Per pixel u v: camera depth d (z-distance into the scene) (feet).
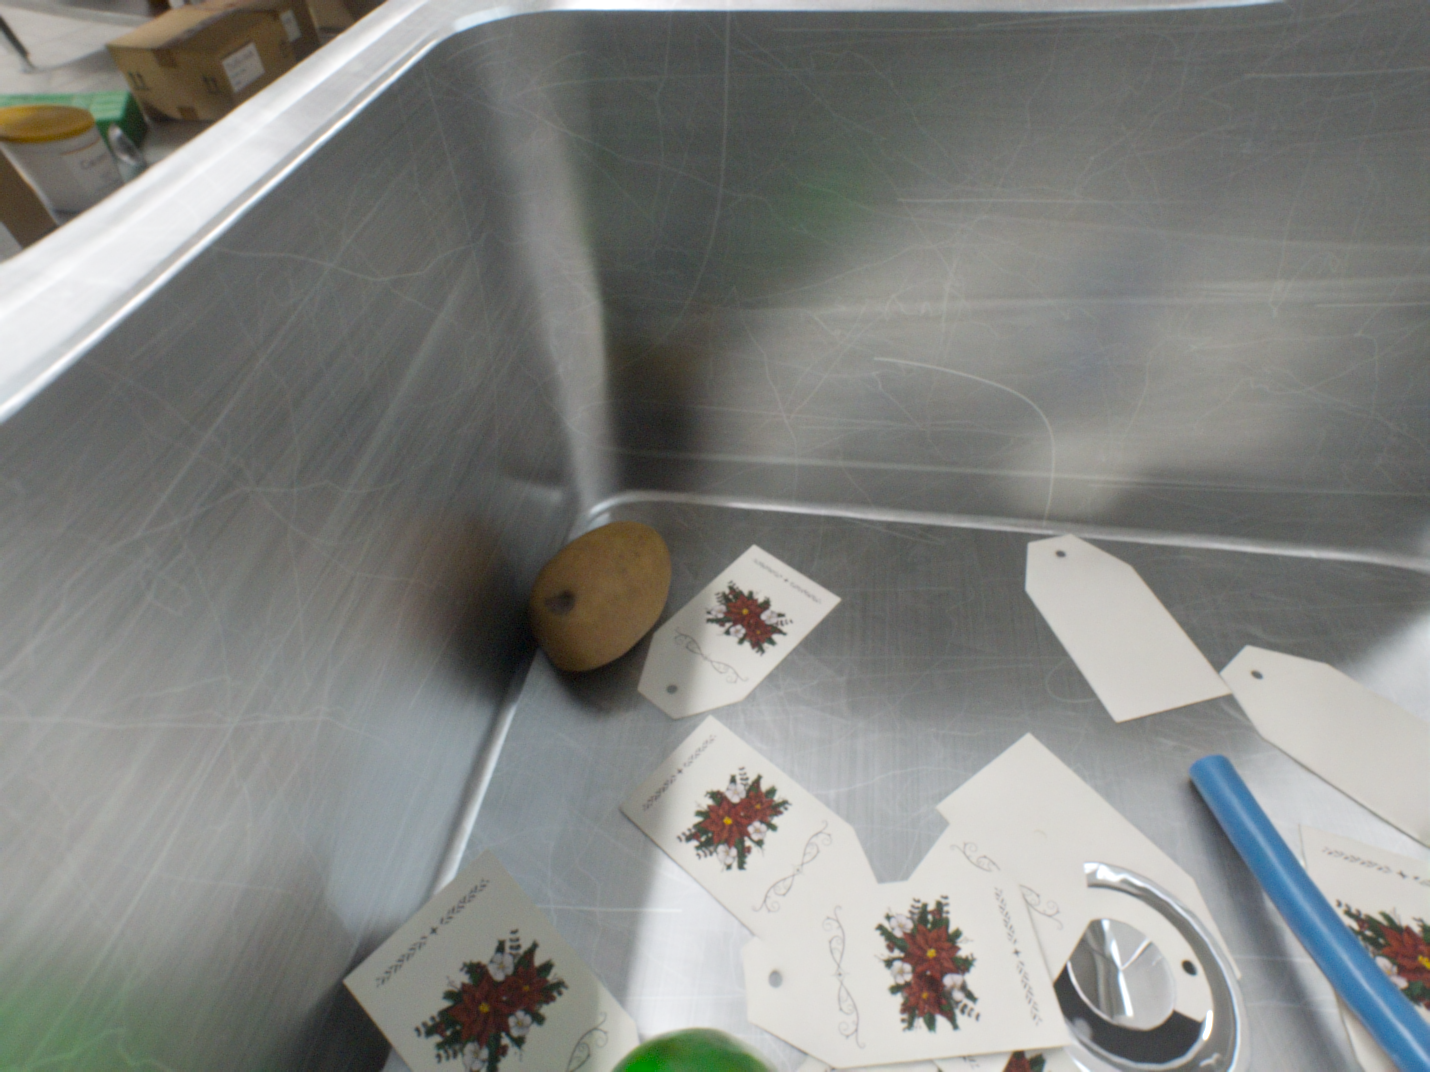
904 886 1.202
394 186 1.027
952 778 1.337
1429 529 1.560
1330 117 1.142
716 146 1.290
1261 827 1.194
